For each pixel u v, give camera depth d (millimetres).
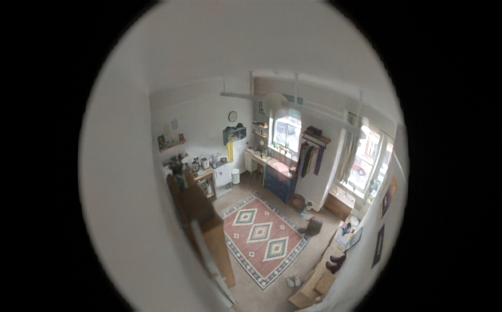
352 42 116
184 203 970
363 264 657
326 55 298
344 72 422
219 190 3949
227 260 1331
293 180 3325
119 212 60
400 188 460
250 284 1935
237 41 324
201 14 126
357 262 842
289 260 2266
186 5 84
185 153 3094
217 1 95
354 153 2453
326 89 2103
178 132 2832
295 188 3652
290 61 613
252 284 1933
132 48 92
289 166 3509
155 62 313
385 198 823
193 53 397
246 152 4311
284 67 937
